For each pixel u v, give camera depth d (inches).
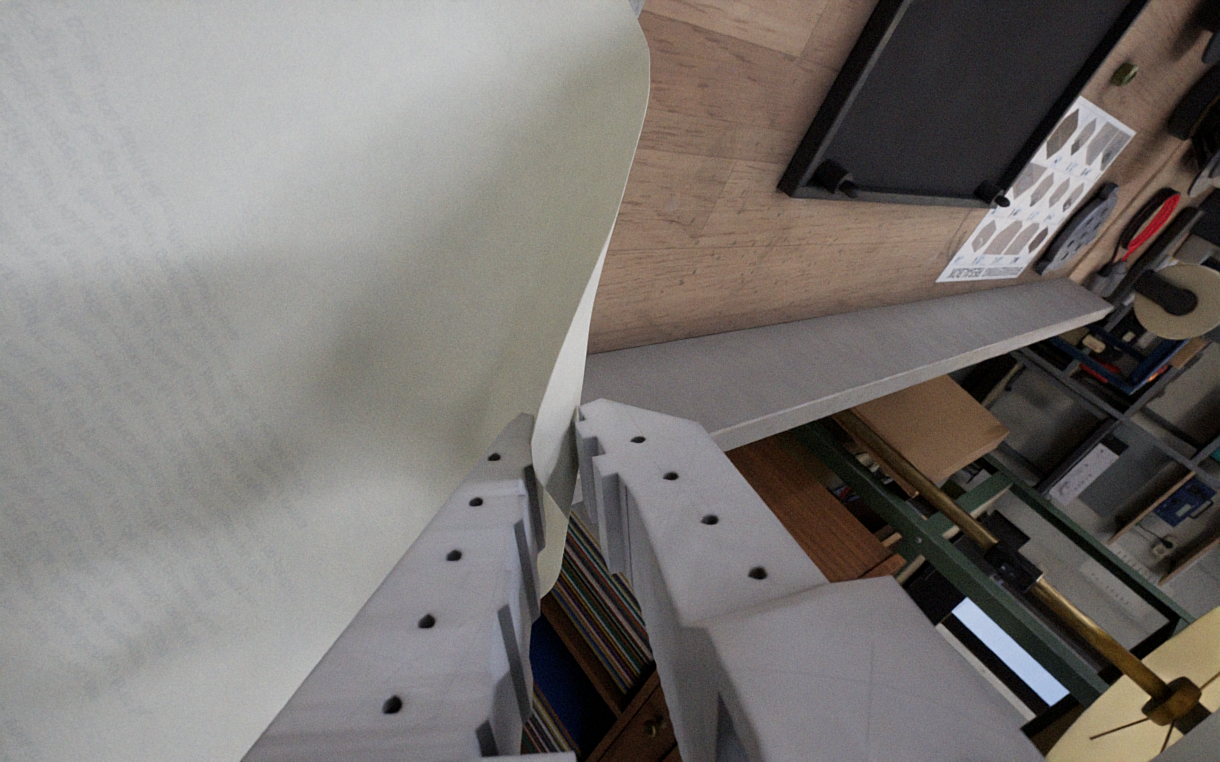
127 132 4.21
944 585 53.42
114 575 4.91
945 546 46.97
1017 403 191.97
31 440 4.47
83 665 4.88
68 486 4.63
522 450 4.04
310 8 4.88
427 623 3.02
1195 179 24.94
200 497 5.30
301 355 5.78
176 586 5.23
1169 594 173.73
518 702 3.34
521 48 6.10
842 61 11.51
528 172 6.18
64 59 3.81
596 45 6.05
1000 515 60.07
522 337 6.04
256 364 5.51
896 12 10.88
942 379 60.24
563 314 5.34
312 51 5.07
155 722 5.21
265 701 5.73
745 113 10.88
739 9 9.38
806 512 47.64
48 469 4.55
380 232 6.05
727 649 2.23
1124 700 36.86
